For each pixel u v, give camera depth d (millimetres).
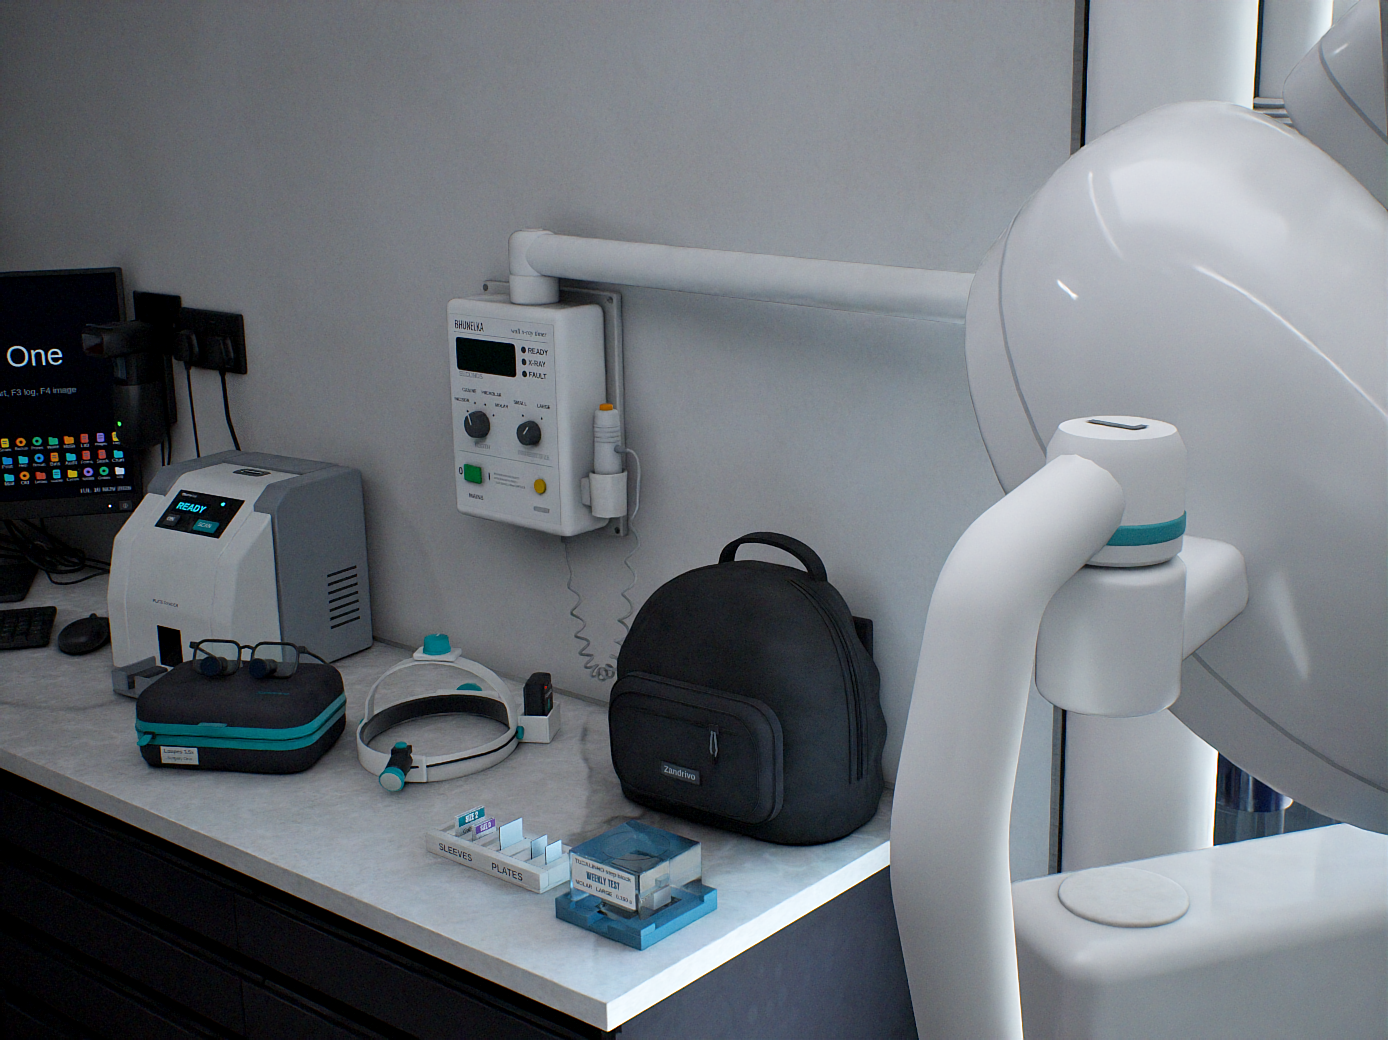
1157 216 367
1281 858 733
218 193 2651
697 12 2032
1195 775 784
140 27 2690
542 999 1681
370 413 2532
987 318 409
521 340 2182
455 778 2127
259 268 2625
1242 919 685
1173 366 359
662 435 2193
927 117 1872
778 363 2059
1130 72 715
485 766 2149
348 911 1848
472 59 2269
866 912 1945
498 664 2467
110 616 2501
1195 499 360
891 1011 2013
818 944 1884
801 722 1889
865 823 1984
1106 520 328
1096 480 329
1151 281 363
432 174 2356
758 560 2136
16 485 2847
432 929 1767
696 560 2199
